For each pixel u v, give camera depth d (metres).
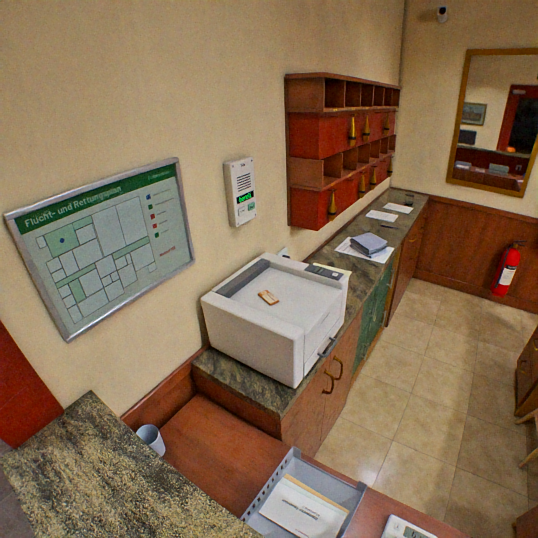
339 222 1.948
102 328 0.740
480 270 2.671
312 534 0.695
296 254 1.561
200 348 1.108
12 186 0.479
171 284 0.913
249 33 0.849
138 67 0.610
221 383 0.999
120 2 0.525
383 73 1.944
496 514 1.227
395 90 1.836
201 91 0.784
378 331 2.321
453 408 1.786
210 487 0.826
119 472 0.552
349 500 0.778
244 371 1.026
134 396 0.890
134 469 0.561
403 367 2.122
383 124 1.746
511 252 2.302
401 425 1.728
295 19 1.004
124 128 0.638
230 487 0.828
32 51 0.438
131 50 0.581
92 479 0.534
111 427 0.644
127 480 0.539
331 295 1.040
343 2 1.244
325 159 1.353
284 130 1.171
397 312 2.654
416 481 1.423
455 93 2.108
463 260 2.730
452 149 2.321
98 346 0.741
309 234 1.624
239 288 1.077
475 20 1.797
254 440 0.967
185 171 0.834
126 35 0.559
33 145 0.488
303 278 1.135
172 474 0.557
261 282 1.121
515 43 1.738
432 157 2.467
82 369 0.711
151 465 0.571
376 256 1.658
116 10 0.524
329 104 1.213
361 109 1.345
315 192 1.250
